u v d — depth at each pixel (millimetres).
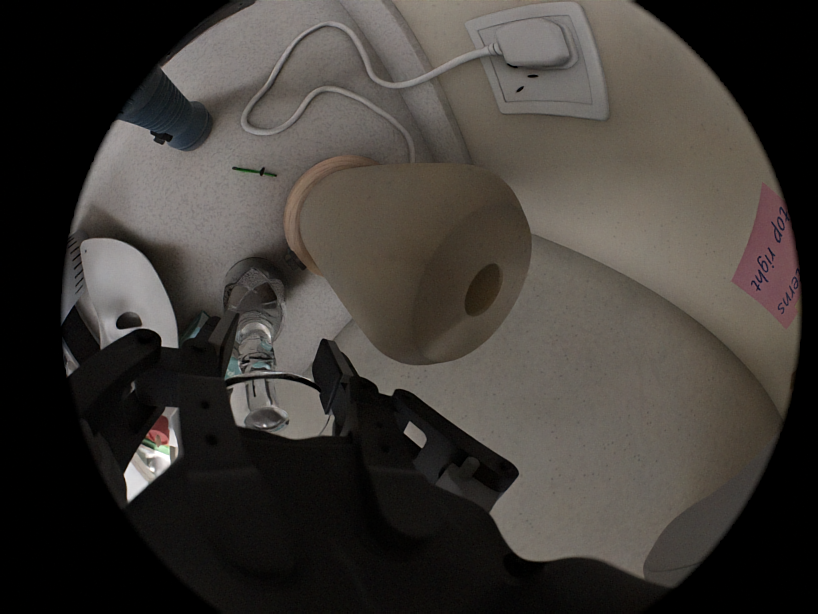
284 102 104
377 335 76
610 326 147
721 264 59
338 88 119
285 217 145
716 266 64
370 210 66
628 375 122
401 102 163
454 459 66
